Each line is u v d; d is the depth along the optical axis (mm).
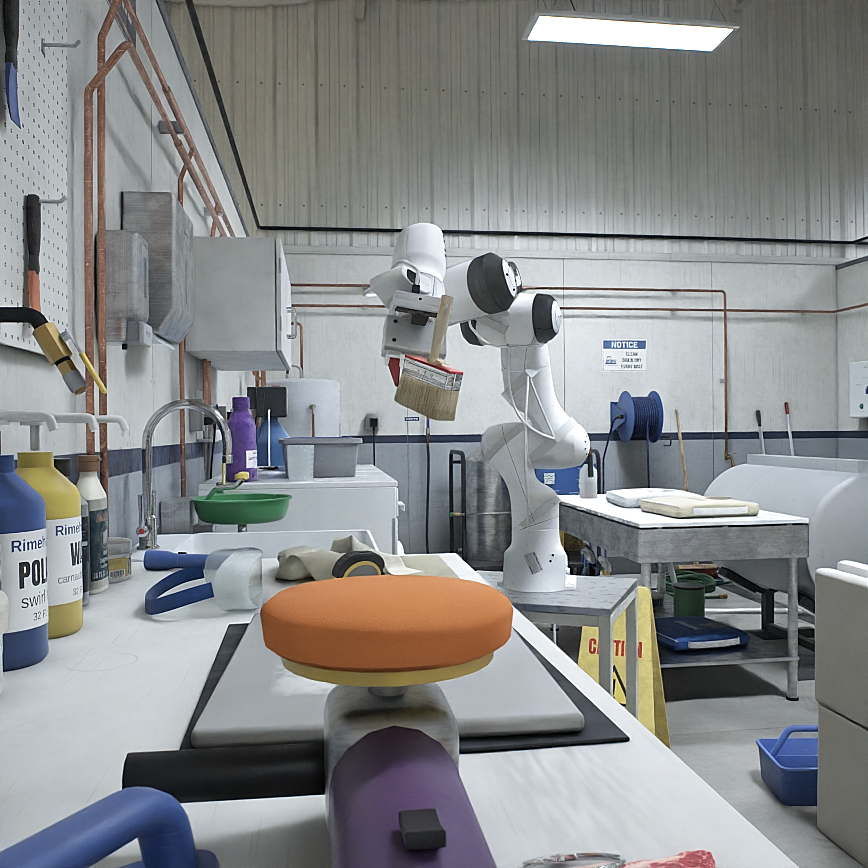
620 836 502
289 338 3561
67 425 1599
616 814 531
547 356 1927
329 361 6357
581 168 6618
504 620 474
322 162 6348
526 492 1914
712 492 4633
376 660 434
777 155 6812
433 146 6437
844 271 6791
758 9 6801
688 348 6737
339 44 6357
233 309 3000
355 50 6349
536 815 532
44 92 1403
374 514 2870
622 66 6657
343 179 6370
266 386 5102
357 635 433
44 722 707
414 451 6449
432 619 443
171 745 656
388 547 2877
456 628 444
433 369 1234
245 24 6259
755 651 3631
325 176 6352
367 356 6395
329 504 2850
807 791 2539
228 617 1110
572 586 1979
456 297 1424
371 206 6398
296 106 6312
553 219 6565
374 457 6318
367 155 6388
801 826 2415
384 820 360
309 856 482
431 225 1422
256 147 6282
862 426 6590
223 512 2463
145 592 1286
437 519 6477
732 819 521
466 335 1847
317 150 6336
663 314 6706
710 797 553
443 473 6480
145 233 2048
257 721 651
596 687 796
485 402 6519
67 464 1165
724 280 6773
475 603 475
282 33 6300
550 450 1946
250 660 826
